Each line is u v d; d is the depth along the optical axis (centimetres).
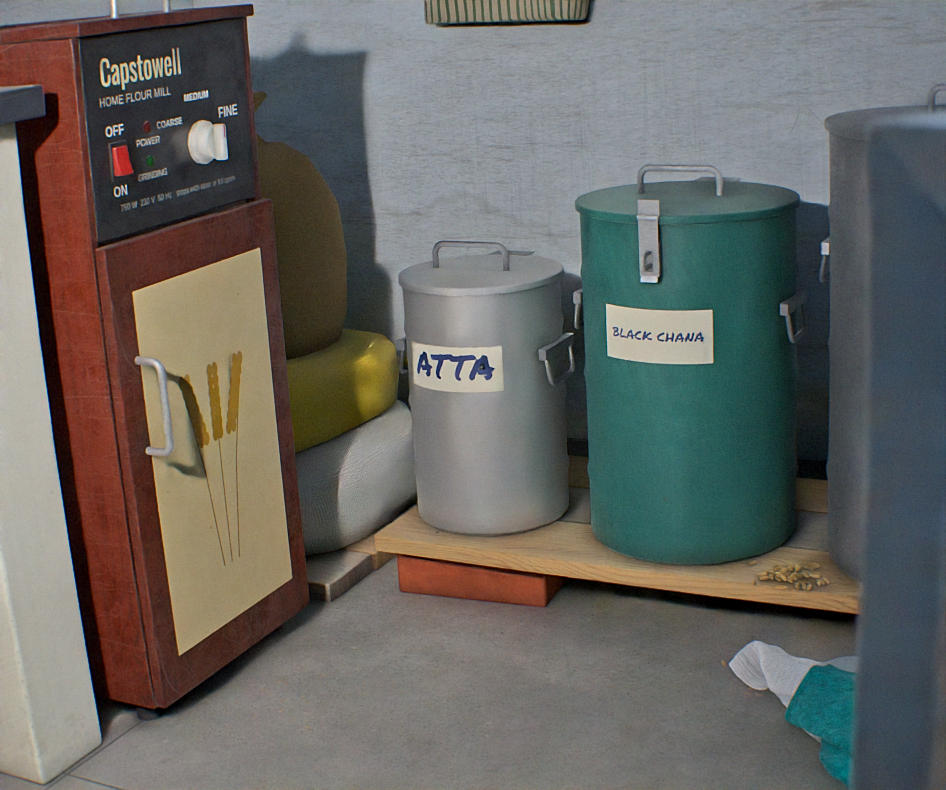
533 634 202.6
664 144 231.2
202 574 184.2
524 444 209.7
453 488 211.5
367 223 258.9
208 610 185.8
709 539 196.6
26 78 161.5
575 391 250.2
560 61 234.9
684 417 192.2
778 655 183.4
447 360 206.3
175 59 173.9
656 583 197.5
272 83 259.6
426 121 248.4
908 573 28.8
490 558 208.0
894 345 27.9
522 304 204.5
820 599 187.6
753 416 193.4
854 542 188.3
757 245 187.5
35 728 166.0
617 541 202.8
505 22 237.1
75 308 167.3
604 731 175.5
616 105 232.9
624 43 229.4
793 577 191.2
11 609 161.6
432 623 207.8
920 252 27.0
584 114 235.7
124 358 167.7
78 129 160.1
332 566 222.1
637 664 192.0
